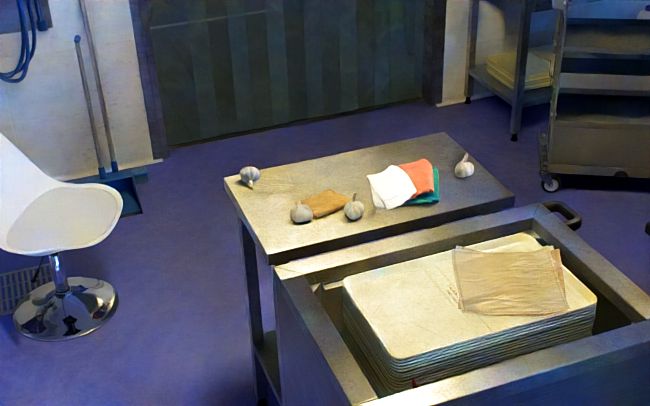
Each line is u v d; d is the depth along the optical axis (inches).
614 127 158.18
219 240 156.88
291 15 256.08
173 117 200.31
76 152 176.15
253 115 200.13
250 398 122.91
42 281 147.75
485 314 81.15
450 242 92.53
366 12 256.45
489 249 89.99
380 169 104.90
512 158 179.55
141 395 124.10
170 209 166.33
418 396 72.45
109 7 164.91
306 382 85.99
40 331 135.66
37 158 173.86
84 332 135.58
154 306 141.20
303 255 92.20
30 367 129.85
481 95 205.31
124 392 124.73
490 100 203.29
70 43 165.48
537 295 83.17
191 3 267.27
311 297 84.08
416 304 82.66
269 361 111.69
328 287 88.62
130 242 157.14
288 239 92.65
